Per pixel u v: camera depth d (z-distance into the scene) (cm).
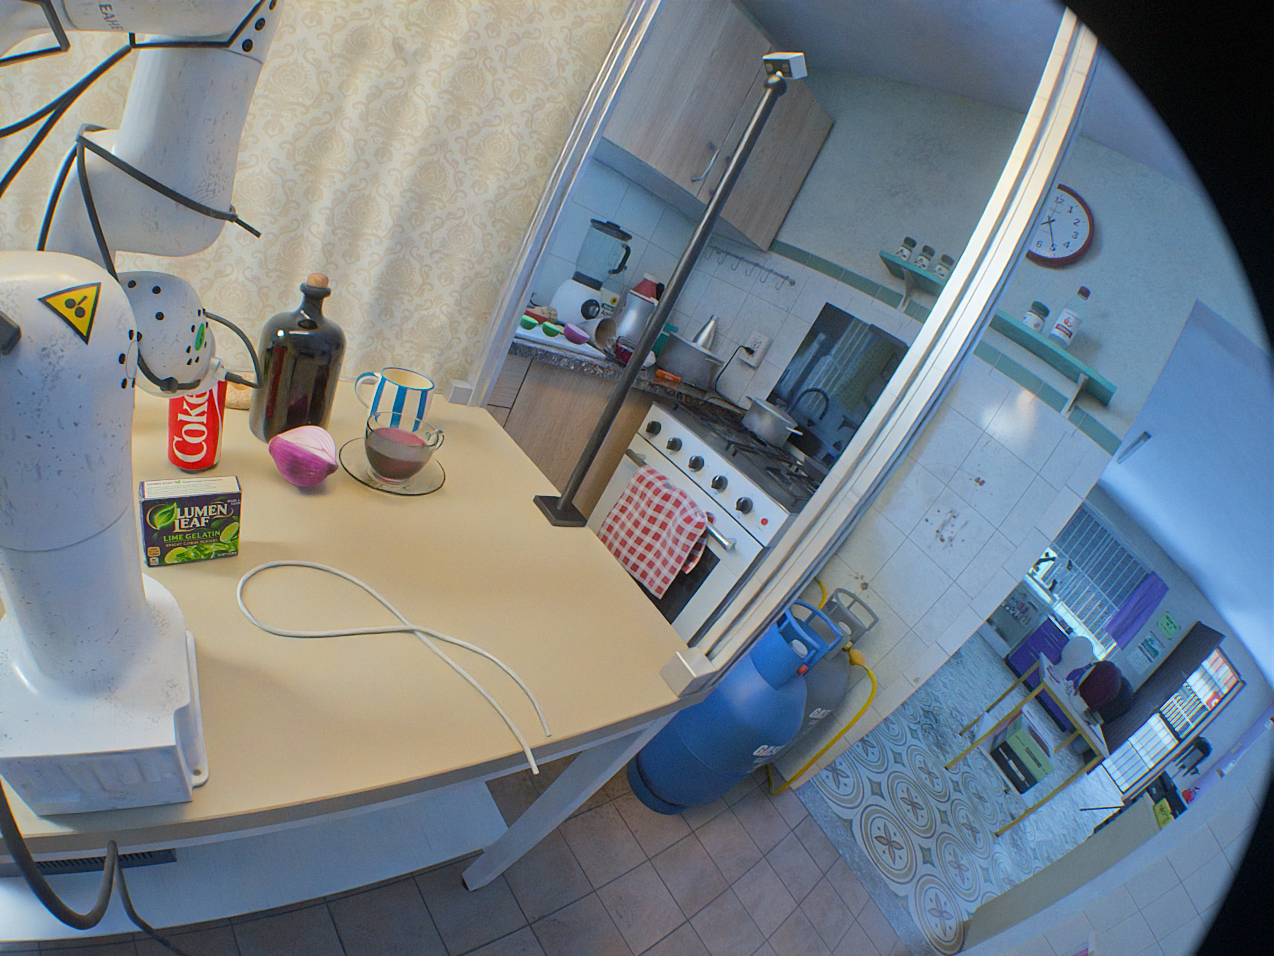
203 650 33.7
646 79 93.0
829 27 88.7
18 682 18.6
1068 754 312.1
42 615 16.7
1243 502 94.0
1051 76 14.2
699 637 130.9
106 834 21.5
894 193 110.9
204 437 46.0
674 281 51.2
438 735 36.7
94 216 18.6
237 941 70.7
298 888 66.8
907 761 197.2
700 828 132.2
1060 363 77.9
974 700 294.6
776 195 134.7
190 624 34.8
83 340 12.4
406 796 37.7
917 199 105.3
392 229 66.3
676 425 129.8
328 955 76.0
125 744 19.7
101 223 19.7
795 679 108.3
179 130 17.9
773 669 103.9
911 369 32.5
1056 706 360.3
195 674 31.4
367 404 70.7
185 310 26.4
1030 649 392.7
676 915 107.3
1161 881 48.3
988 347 98.6
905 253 107.1
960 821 174.0
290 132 49.5
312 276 48.7
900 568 128.0
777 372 158.2
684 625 129.8
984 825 177.5
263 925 75.4
